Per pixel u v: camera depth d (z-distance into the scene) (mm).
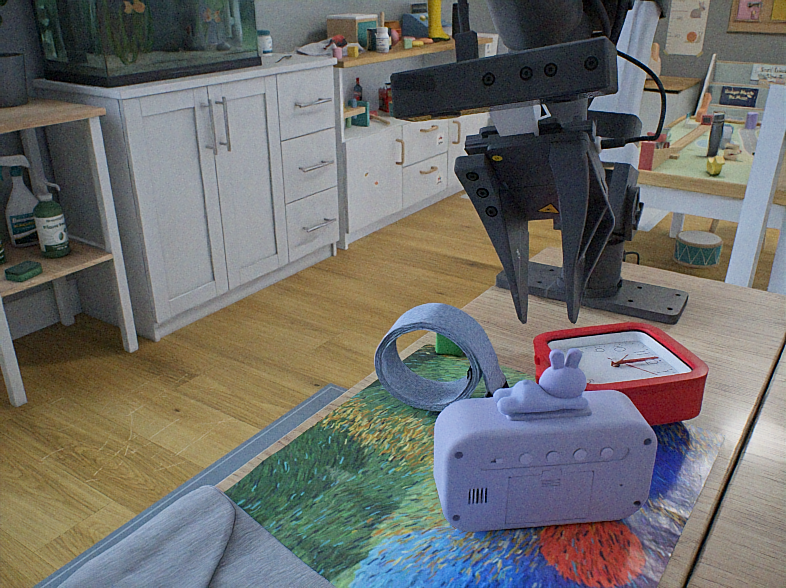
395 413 592
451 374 649
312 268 2869
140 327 2330
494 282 2733
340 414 592
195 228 2319
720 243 2823
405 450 547
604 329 638
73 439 1834
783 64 4005
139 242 2170
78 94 2088
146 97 2048
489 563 441
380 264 2904
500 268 2859
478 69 399
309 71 2578
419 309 589
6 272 1916
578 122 432
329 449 549
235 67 2370
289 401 1990
